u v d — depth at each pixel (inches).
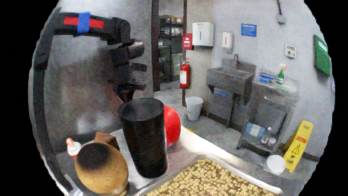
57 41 9.68
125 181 8.51
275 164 36.37
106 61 16.76
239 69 62.03
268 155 51.04
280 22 38.58
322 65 23.98
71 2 8.43
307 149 37.77
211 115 84.11
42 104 5.25
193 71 85.12
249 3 46.09
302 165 34.88
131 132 9.43
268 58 49.87
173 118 15.71
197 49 77.84
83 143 16.41
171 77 151.25
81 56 13.62
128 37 13.08
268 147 46.95
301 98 40.93
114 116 20.13
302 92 40.03
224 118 77.47
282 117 50.59
